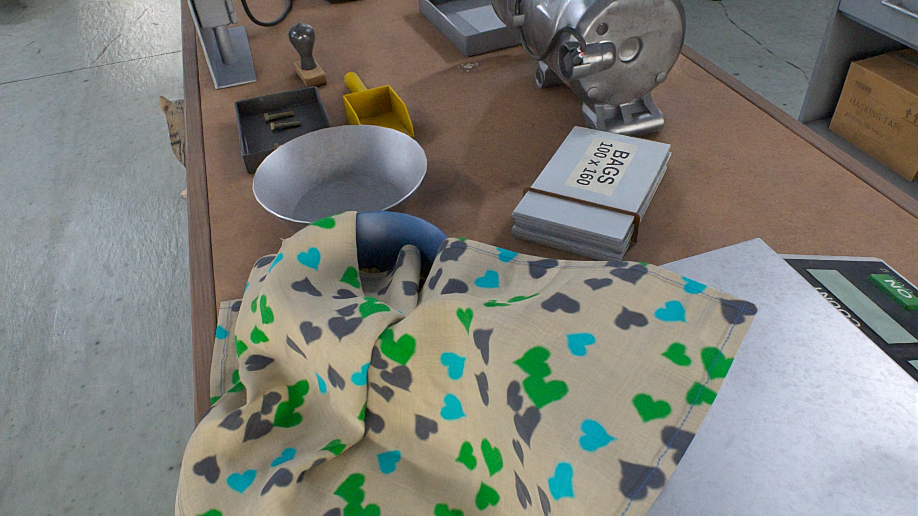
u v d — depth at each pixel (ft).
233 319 1.817
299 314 1.481
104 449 5.236
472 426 1.421
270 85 2.881
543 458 1.102
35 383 5.791
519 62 2.899
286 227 2.118
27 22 12.454
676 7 2.151
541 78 2.715
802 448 1.072
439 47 3.067
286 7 3.513
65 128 9.244
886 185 2.086
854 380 1.164
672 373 1.195
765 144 2.303
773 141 2.314
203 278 1.955
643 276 1.385
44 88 10.255
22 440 5.348
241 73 2.967
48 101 9.909
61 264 7.001
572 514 1.026
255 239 2.081
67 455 5.215
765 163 2.218
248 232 2.110
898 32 6.031
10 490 5.013
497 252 1.613
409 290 1.629
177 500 1.406
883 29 6.168
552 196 1.990
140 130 9.069
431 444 1.470
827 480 1.028
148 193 7.903
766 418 1.118
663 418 1.126
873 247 1.880
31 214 7.726
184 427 5.346
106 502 4.888
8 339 6.216
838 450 1.065
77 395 5.661
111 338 6.143
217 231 2.124
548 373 1.205
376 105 2.591
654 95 2.608
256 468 1.465
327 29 3.308
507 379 1.225
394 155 2.226
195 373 1.685
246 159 2.320
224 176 2.363
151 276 6.766
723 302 1.317
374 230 1.792
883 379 1.162
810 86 7.178
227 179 2.347
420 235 1.755
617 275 1.397
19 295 6.673
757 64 9.397
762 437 1.091
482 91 2.720
